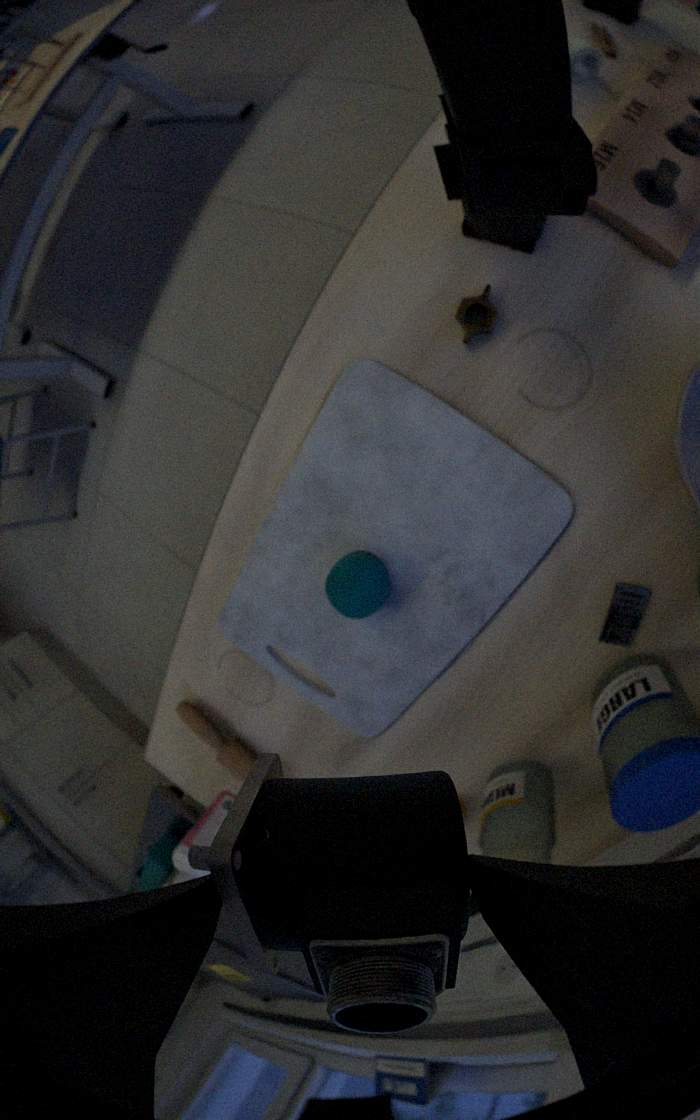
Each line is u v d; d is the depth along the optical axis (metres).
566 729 0.342
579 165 0.102
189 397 1.215
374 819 0.102
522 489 0.283
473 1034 0.271
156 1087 0.472
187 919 0.066
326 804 0.109
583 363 0.245
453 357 0.274
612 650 0.305
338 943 0.069
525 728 0.355
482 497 0.294
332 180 0.842
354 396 0.298
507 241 0.216
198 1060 0.614
